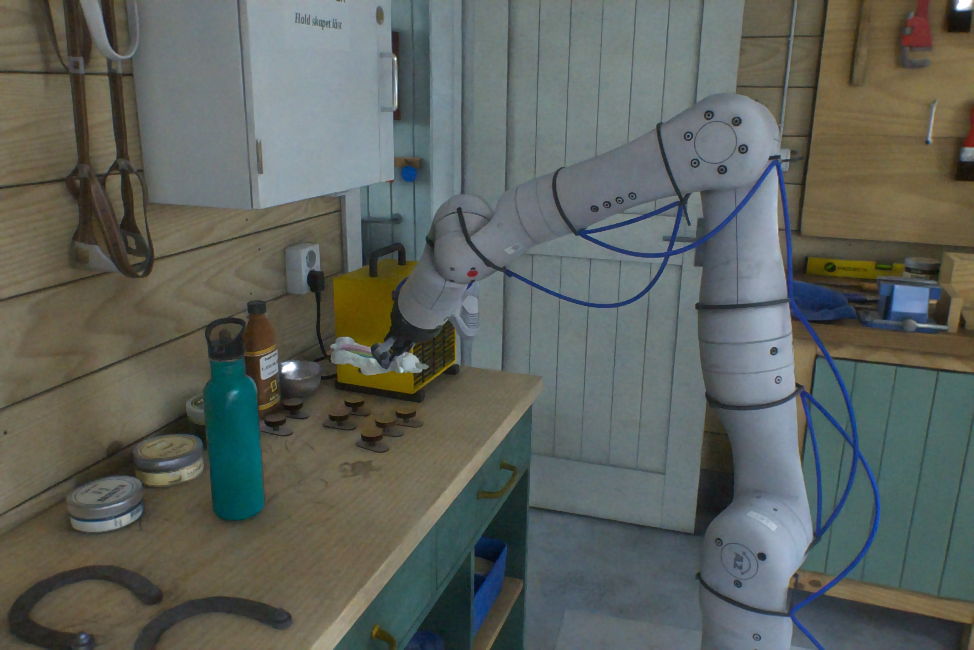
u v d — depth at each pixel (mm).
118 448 1275
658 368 2601
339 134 1396
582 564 2536
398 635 1148
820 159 2415
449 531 1306
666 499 2699
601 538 2685
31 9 1048
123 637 886
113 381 1251
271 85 1196
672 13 2310
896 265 2419
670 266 2502
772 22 2391
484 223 920
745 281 791
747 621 827
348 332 1564
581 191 823
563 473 2795
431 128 2683
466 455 1335
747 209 810
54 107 1097
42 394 1130
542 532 2717
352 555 1046
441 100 2631
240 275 1526
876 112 2332
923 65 2219
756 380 785
